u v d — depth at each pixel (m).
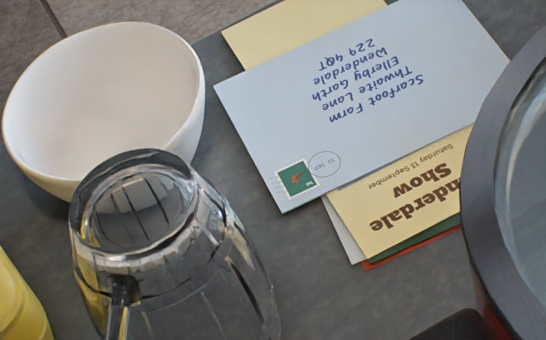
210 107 0.778
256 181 0.734
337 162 0.722
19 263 0.734
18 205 0.762
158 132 0.761
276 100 0.762
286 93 0.764
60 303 0.709
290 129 0.745
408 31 0.774
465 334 0.470
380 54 0.767
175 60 0.734
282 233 0.706
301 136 0.740
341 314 0.665
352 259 0.683
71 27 2.252
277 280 0.687
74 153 0.757
